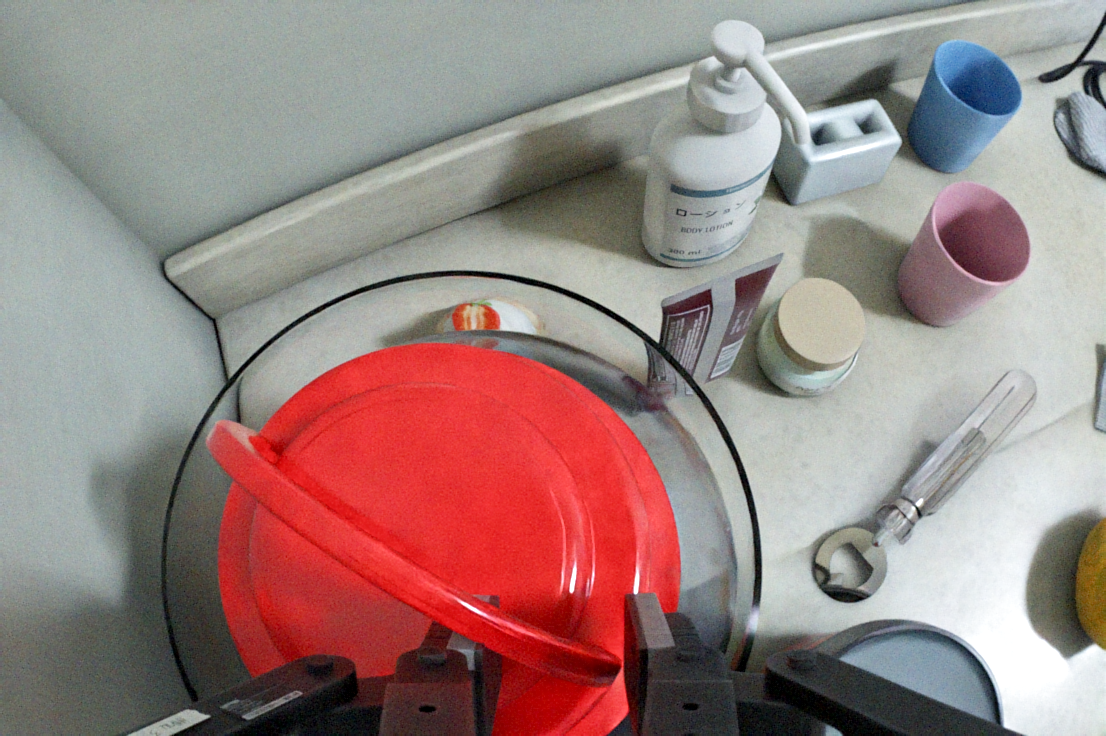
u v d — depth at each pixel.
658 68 0.465
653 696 0.099
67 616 0.227
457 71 0.405
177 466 0.375
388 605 0.177
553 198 0.521
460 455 0.187
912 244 0.456
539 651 0.141
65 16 0.257
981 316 0.478
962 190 0.421
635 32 0.424
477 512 0.183
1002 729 0.084
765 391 0.472
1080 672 0.399
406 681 0.116
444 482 0.186
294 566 0.181
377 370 0.208
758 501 0.452
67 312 0.304
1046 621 0.413
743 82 0.353
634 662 0.142
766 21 0.450
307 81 0.367
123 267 0.385
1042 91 0.537
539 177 0.506
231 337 0.505
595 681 0.155
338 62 0.363
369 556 0.134
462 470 0.186
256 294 0.501
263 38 0.327
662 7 0.410
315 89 0.375
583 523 0.183
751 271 0.325
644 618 0.148
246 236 0.443
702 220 0.435
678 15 0.421
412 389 0.194
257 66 0.342
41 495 0.240
